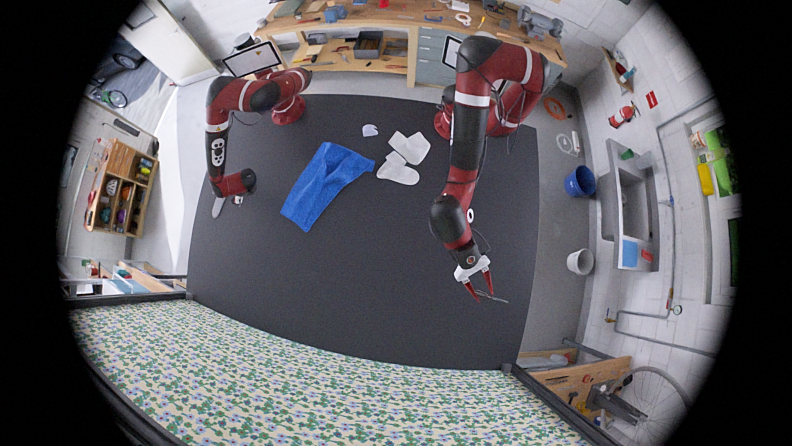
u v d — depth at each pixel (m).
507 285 1.086
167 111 2.276
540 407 0.612
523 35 1.332
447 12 1.353
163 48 1.452
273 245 1.113
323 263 1.102
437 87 2.195
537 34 1.275
